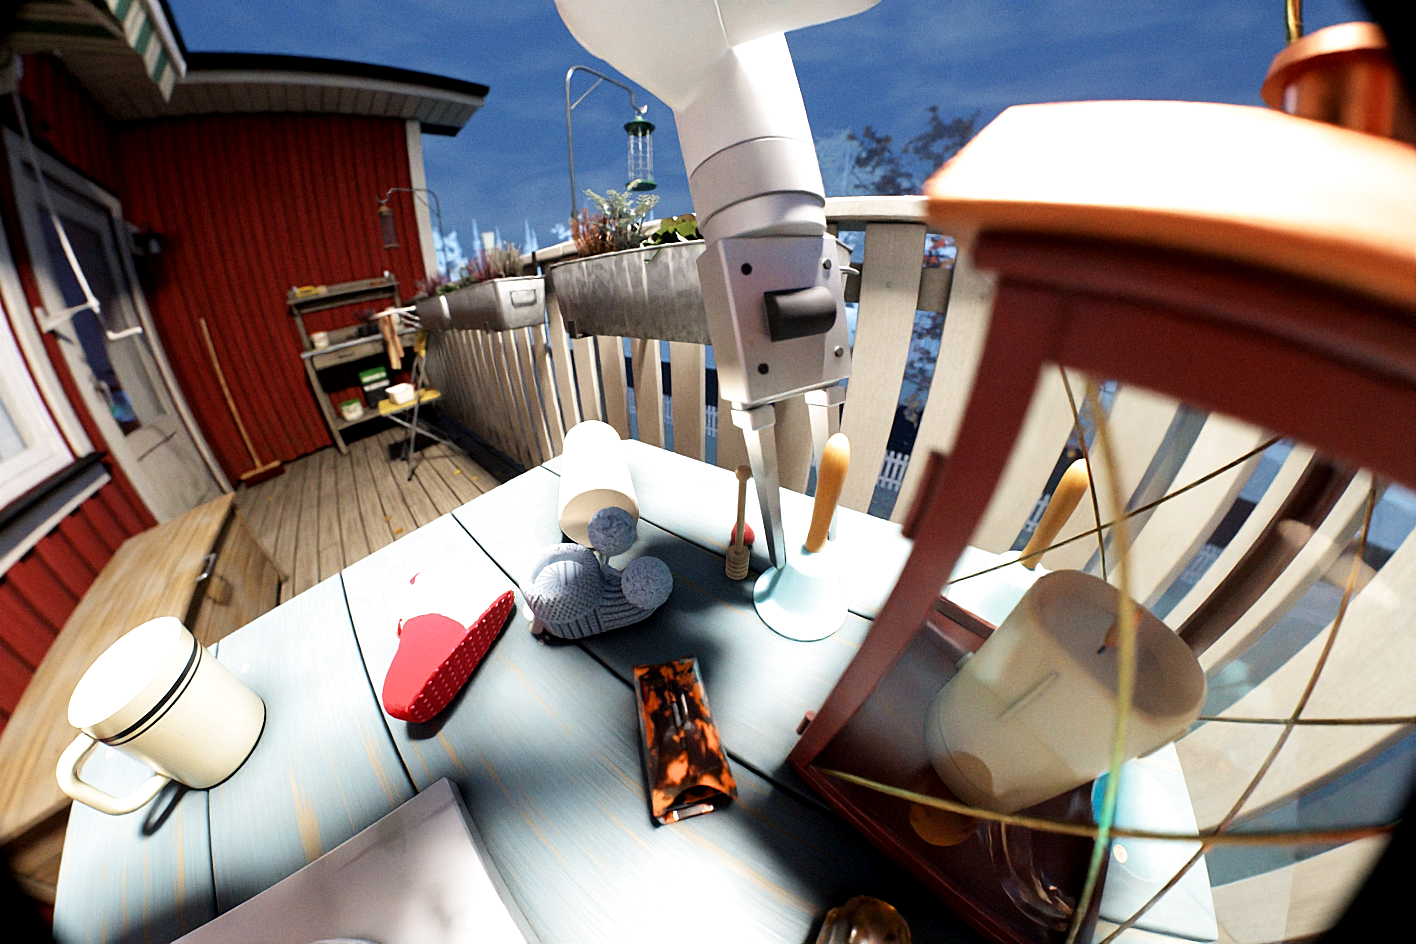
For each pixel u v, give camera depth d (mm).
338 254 1871
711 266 162
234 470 1566
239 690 110
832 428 207
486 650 200
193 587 408
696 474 428
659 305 508
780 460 720
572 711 173
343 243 1873
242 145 1035
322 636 188
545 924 75
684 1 72
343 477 1740
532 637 219
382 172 1887
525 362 1281
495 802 120
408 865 78
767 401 188
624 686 190
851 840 105
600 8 72
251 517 1282
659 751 117
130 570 365
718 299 167
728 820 121
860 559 283
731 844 110
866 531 316
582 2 70
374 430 2483
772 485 200
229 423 1488
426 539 309
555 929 74
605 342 925
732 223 147
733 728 165
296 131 1281
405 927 55
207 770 69
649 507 367
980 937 53
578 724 166
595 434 368
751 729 164
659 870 100
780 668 198
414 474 1922
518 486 406
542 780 135
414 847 85
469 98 1860
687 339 507
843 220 456
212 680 93
